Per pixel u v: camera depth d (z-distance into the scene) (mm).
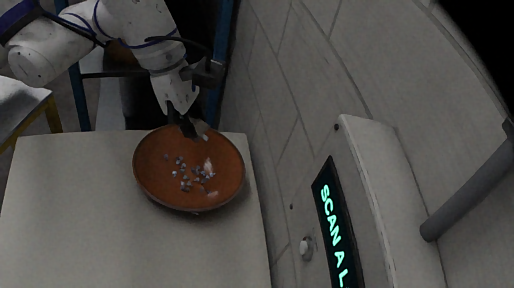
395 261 289
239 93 1105
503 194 186
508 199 180
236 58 1080
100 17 553
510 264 185
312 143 616
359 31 367
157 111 2057
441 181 278
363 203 329
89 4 563
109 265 888
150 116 2045
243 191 941
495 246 204
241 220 912
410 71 286
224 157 926
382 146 336
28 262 902
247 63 965
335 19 422
